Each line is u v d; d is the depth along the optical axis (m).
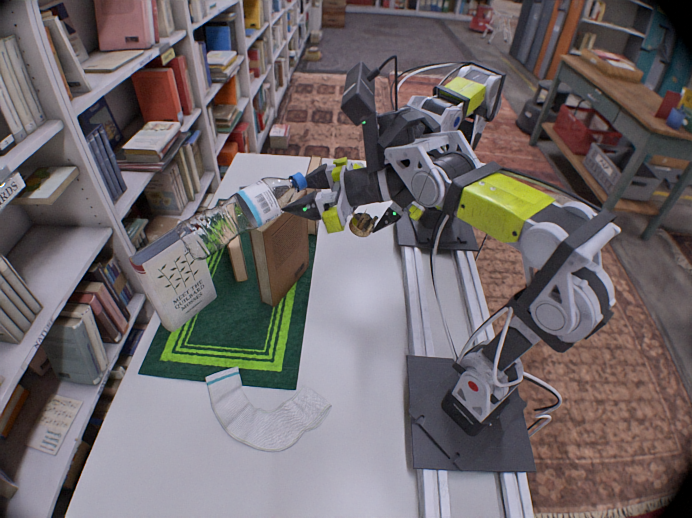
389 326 0.792
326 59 4.431
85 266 0.864
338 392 0.684
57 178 0.777
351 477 0.579
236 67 1.849
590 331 0.344
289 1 3.553
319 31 5.110
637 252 2.069
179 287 0.716
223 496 0.551
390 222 0.691
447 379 0.648
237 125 2.340
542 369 1.511
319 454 0.604
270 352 0.735
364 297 0.848
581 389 1.441
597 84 2.054
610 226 0.336
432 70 4.271
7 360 0.666
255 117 2.599
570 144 2.496
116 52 1.056
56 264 0.858
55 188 0.748
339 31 5.542
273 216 0.533
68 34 0.965
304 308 0.816
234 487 0.562
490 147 2.908
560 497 1.148
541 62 4.200
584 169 2.313
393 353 0.746
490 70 0.716
